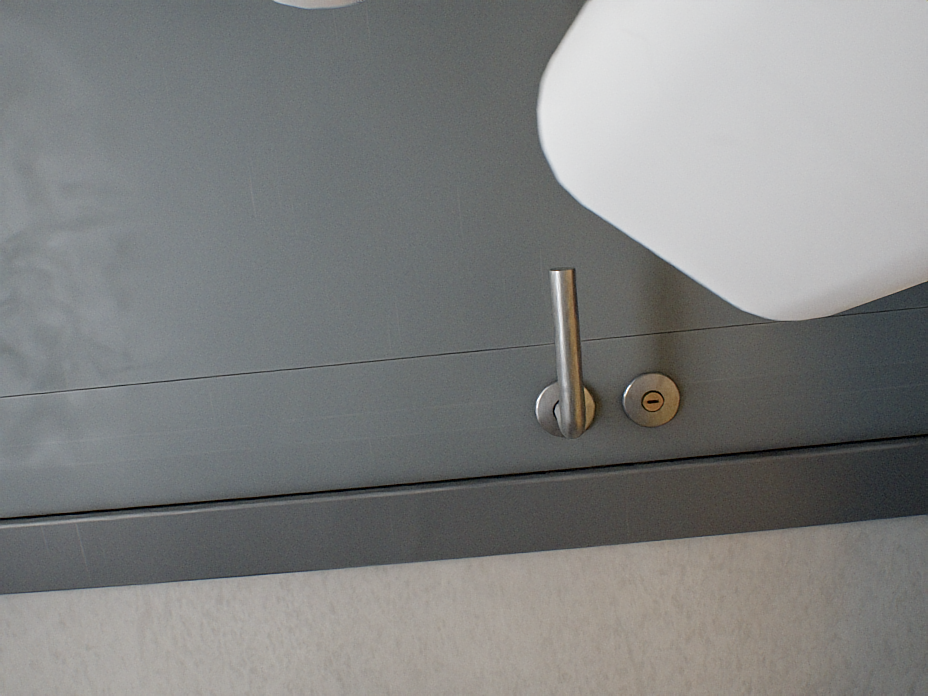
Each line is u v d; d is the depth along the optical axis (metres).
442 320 0.610
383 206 0.590
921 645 0.669
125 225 0.596
